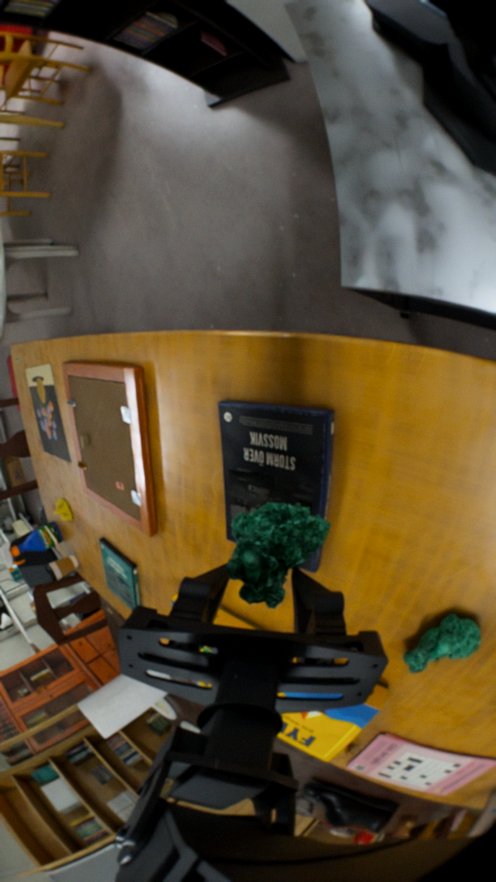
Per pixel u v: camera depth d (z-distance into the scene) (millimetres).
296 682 125
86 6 277
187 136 944
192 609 170
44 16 247
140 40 430
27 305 2596
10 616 2824
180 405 432
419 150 138
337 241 751
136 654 154
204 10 281
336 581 312
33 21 261
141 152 1144
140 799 66
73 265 1862
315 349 268
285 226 857
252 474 354
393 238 211
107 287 1671
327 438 273
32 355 790
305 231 814
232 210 973
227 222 1010
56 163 1657
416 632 231
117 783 1380
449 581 199
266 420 319
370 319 769
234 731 90
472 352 545
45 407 809
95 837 823
